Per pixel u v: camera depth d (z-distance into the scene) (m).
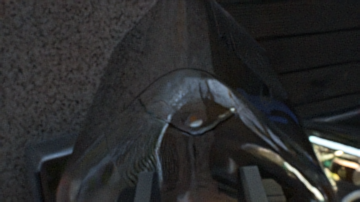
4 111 0.566
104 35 0.615
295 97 2.080
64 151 0.542
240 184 0.163
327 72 2.159
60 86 0.596
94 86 0.619
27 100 0.578
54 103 0.595
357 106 2.239
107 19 0.614
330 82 2.179
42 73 0.582
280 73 2.038
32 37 0.570
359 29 2.224
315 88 2.132
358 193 1.135
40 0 0.568
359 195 1.136
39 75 0.581
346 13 2.164
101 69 0.620
